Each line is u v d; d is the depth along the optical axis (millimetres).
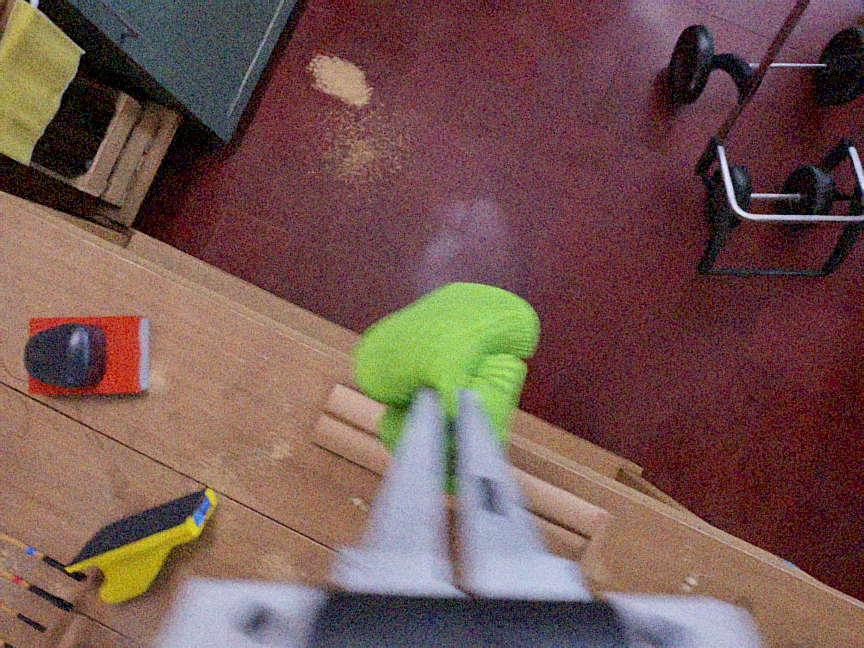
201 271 1237
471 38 1479
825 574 1370
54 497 605
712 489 1394
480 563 119
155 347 606
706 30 1275
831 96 1351
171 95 1135
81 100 1261
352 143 1484
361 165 1479
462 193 1462
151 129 1236
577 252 1439
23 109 776
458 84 1475
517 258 1446
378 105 1485
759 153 1424
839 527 1373
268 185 1492
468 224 1457
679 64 1356
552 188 1449
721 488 1393
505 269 1447
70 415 608
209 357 602
